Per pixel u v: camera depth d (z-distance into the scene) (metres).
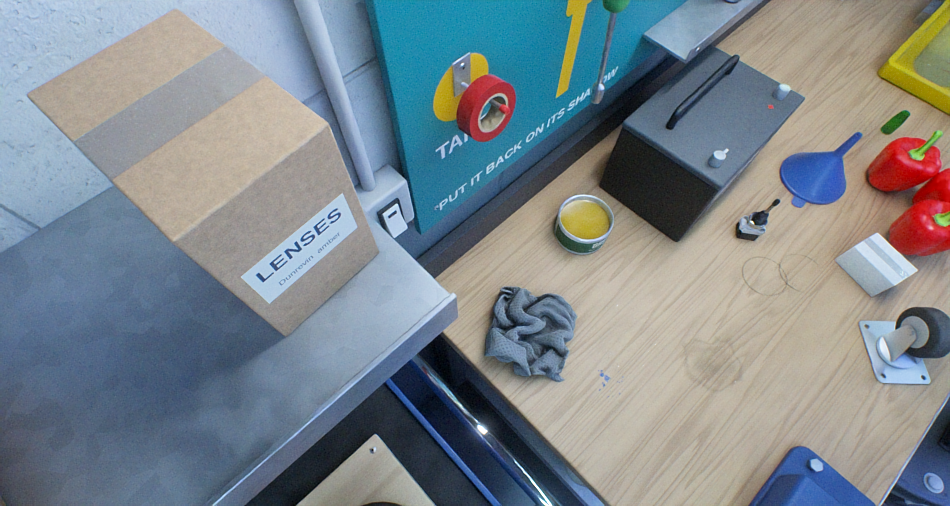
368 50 0.409
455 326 0.786
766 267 0.831
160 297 0.294
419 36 0.397
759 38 1.077
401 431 0.659
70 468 0.253
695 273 0.826
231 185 0.185
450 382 1.351
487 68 0.495
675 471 0.691
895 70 0.993
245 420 0.263
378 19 0.356
